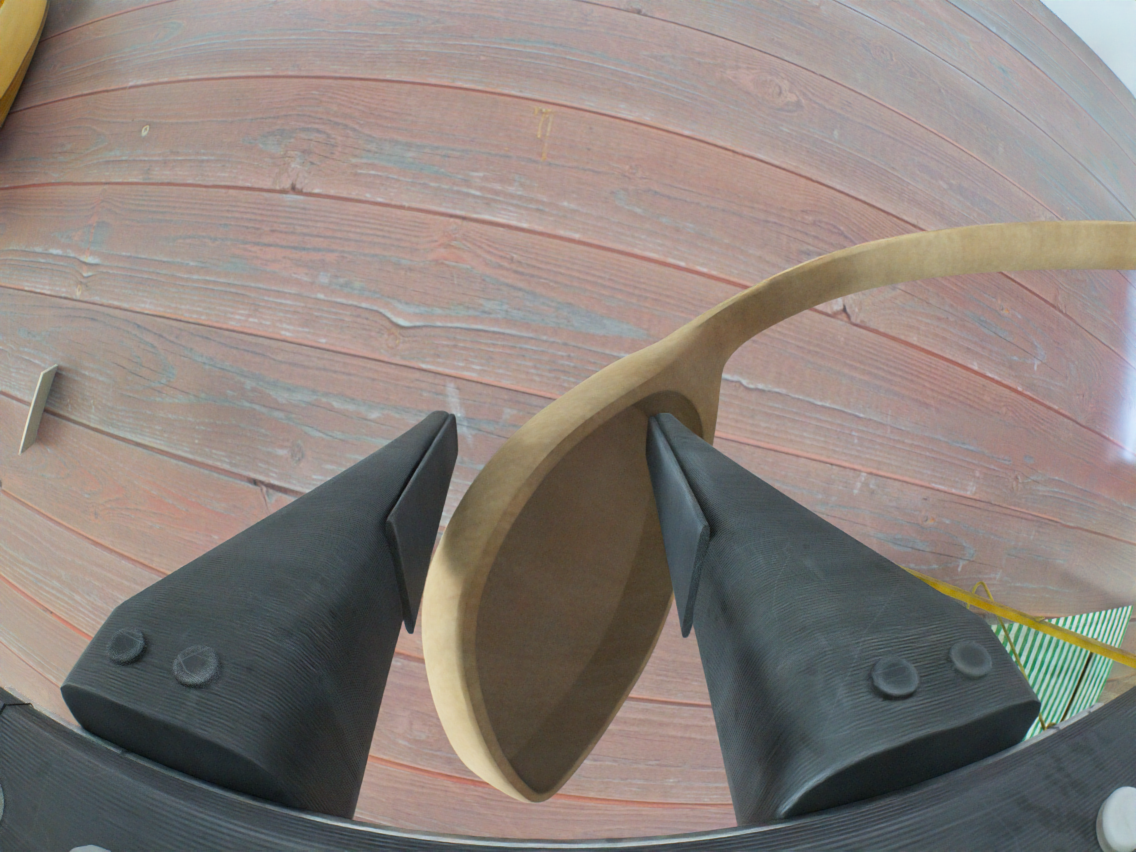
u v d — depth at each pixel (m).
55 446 0.232
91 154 0.217
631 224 0.244
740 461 0.256
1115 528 0.284
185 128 0.223
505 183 0.239
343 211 0.235
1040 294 0.261
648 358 0.108
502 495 0.085
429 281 0.241
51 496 0.234
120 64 0.212
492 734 0.085
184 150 0.224
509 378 0.246
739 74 0.240
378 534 0.062
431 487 0.082
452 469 0.099
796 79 0.242
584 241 0.243
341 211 0.235
